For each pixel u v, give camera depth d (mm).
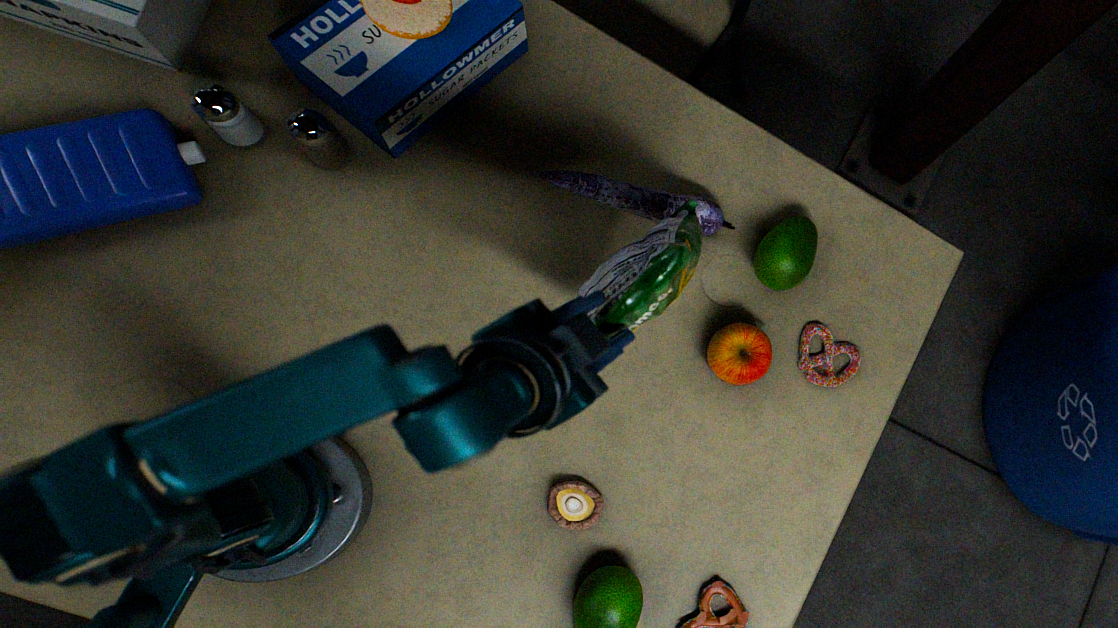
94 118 803
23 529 449
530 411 607
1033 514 2054
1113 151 2271
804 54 1925
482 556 928
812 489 1091
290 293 879
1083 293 1808
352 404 475
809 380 1099
